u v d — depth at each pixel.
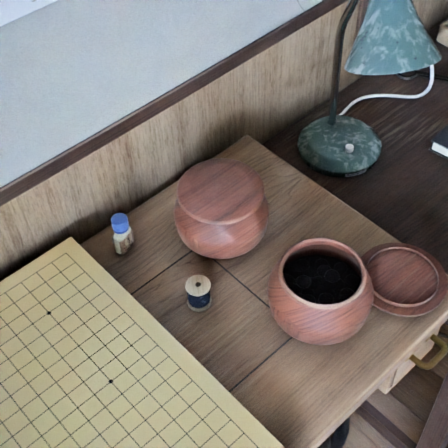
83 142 0.899
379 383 0.838
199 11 0.920
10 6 0.720
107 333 0.844
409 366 0.989
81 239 1.003
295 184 1.043
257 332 0.876
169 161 1.046
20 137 0.826
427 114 1.230
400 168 1.145
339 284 0.861
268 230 0.985
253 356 0.854
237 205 0.888
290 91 1.173
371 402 1.635
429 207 1.088
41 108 0.824
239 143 1.104
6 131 0.807
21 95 0.794
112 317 0.859
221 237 0.897
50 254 0.926
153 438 0.757
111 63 0.862
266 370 0.841
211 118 1.061
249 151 1.092
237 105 1.089
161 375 0.806
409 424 1.599
